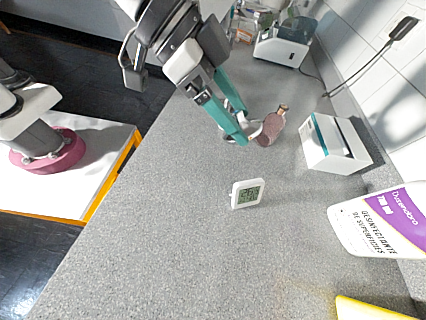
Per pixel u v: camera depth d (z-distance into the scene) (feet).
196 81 0.508
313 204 1.011
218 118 0.598
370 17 1.595
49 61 6.157
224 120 0.601
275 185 1.051
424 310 0.734
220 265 0.749
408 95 1.076
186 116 1.307
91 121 1.854
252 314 0.667
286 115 1.525
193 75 0.473
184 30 0.416
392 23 1.301
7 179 1.357
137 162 0.996
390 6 1.392
